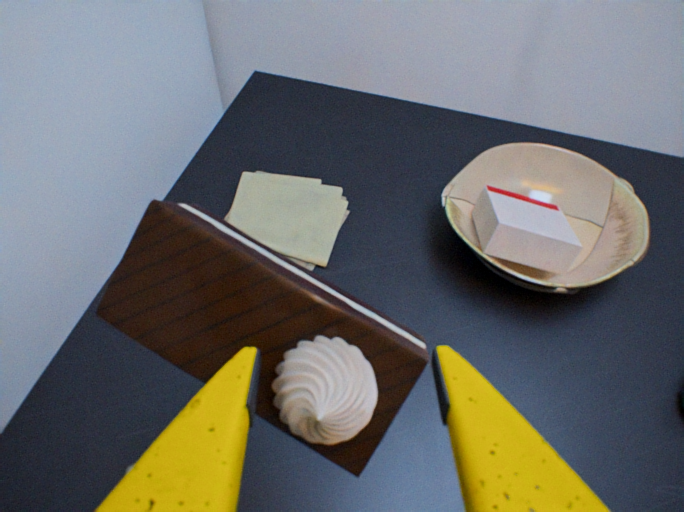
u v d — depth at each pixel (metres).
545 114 0.980
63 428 0.502
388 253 0.644
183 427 0.150
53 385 0.529
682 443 0.505
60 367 0.541
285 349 0.187
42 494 0.464
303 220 0.663
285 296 0.186
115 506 0.128
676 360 0.560
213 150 0.754
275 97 0.835
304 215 0.668
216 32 1.008
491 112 0.947
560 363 0.556
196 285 0.190
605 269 0.586
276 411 0.188
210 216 0.219
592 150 0.772
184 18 0.924
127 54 0.803
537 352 0.564
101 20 0.729
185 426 0.150
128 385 0.531
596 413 0.522
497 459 0.140
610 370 0.552
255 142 0.767
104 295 0.195
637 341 0.574
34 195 0.698
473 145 0.773
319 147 0.763
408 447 0.498
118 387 0.529
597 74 0.888
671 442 0.505
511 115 1.005
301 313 0.186
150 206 0.191
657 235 0.671
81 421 0.507
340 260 0.636
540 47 0.885
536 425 0.514
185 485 0.133
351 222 0.674
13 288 0.705
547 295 0.610
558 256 0.566
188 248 0.190
